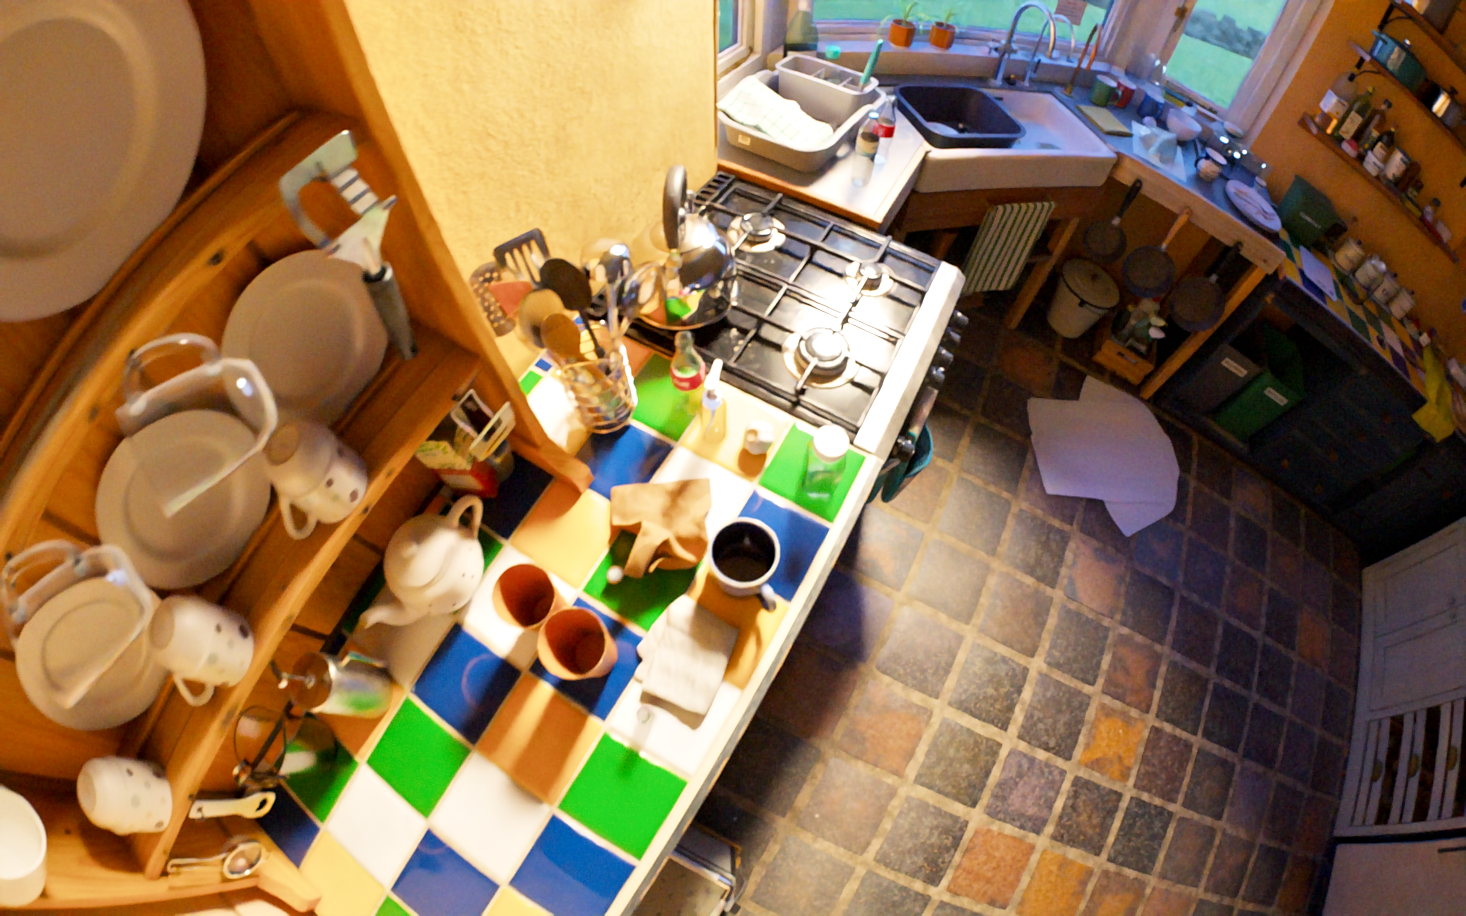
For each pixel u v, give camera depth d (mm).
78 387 207
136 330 232
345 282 498
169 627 341
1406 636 1240
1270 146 1347
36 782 215
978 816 1367
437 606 668
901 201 1270
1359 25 769
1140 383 2127
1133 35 1463
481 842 588
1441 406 1052
